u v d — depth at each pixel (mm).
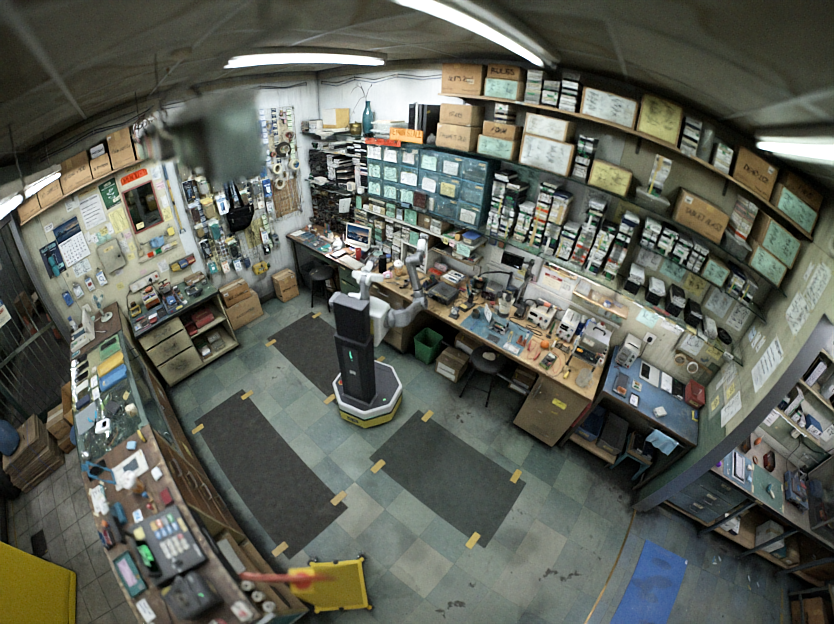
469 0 515
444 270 2715
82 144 1313
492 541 1681
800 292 597
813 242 479
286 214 3308
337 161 2857
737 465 1062
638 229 1556
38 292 1383
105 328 1858
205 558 832
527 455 2178
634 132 1111
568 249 1792
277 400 2551
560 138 1428
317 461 2139
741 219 870
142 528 808
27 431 1346
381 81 2245
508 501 1896
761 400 777
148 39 490
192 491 1275
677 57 429
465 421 2442
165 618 581
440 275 2689
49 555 861
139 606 573
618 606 1114
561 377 1845
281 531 1699
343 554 1621
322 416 2453
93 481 957
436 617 1300
